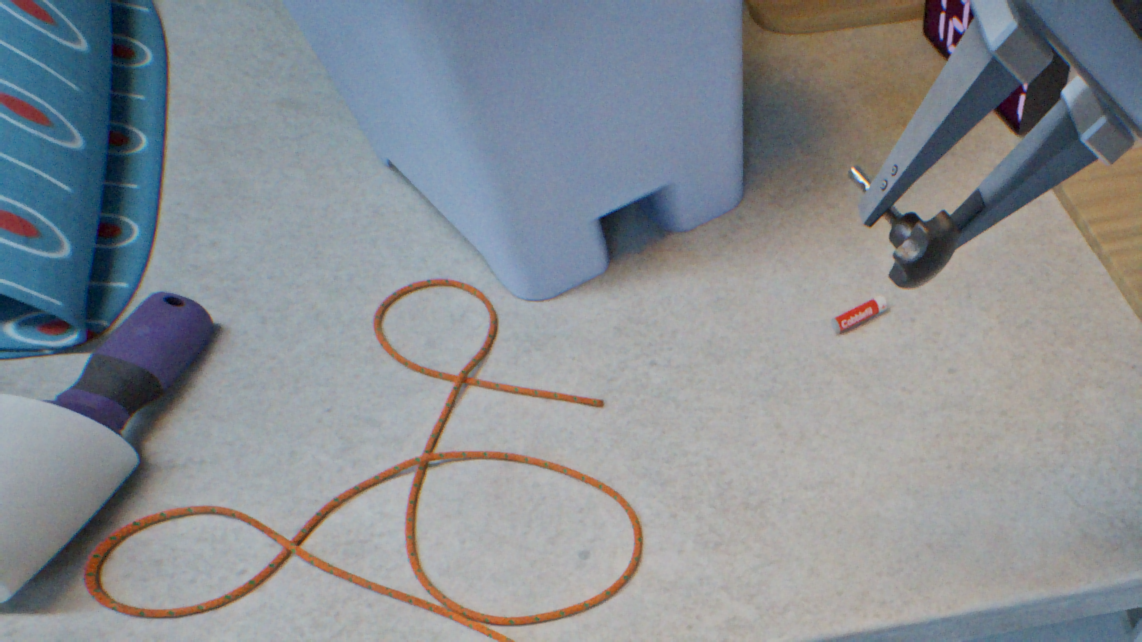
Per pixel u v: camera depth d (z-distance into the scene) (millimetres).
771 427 551
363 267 620
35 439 473
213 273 612
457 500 517
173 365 546
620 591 486
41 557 466
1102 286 623
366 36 500
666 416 554
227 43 740
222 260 619
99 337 575
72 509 477
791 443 544
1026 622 514
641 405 558
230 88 714
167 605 477
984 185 330
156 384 536
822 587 490
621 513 514
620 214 656
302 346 579
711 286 617
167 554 494
